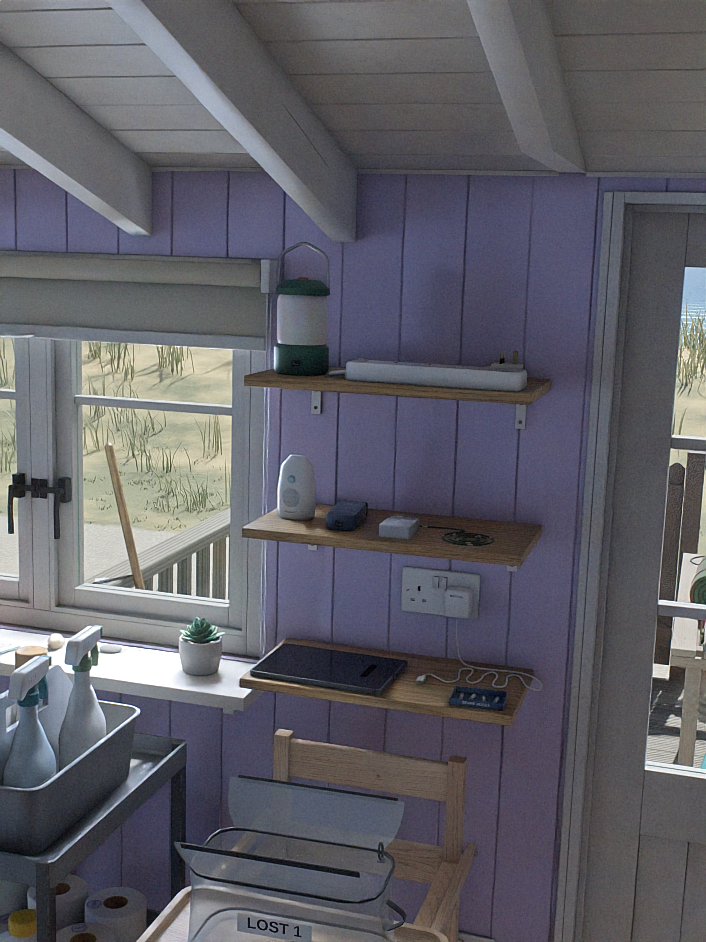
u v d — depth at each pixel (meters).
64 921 2.148
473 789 2.248
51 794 1.813
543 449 2.102
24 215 2.325
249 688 2.081
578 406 2.071
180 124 1.993
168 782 2.442
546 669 2.167
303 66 1.712
